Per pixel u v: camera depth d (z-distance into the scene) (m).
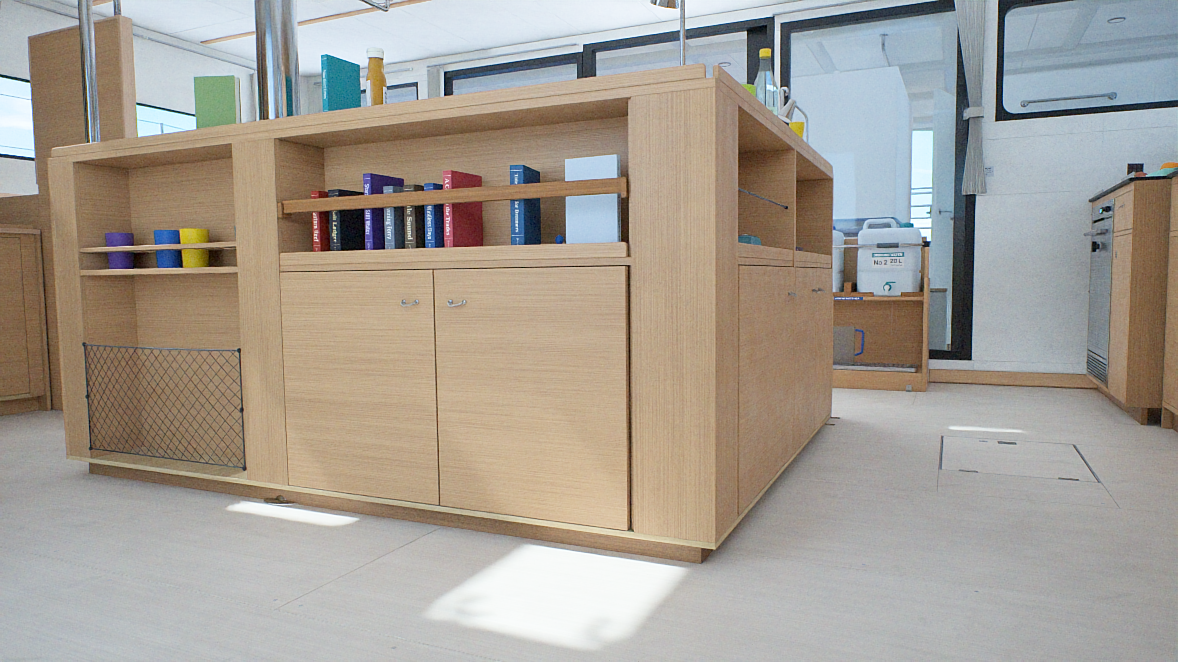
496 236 1.816
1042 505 1.887
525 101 1.573
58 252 2.239
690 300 1.460
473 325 1.665
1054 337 3.792
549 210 1.753
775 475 1.971
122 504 1.989
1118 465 2.265
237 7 4.165
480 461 1.683
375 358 1.782
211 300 2.225
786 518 1.813
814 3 4.141
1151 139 3.571
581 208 1.635
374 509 1.868
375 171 1.948
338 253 1.809
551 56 4.800
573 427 1.582
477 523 1.746
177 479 2.155
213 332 2.231
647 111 1.467
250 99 5.173
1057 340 3.788
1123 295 2.948
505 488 1.661
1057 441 2.596
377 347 1.777
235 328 2.193
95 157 2.140
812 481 2.135
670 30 4.479
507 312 1.627
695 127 1.431
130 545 1.678
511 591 1.410
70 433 2.277
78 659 1.170
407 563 1.555
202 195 2.209
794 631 1.238
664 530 1.516
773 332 1.911
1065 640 1.194
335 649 1.195
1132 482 2.081
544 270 1.584
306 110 5.622
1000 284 3.873
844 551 1.592
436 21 4.439
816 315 2.509
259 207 1.898
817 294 2.519
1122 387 2.928
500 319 1.635
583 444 1.576
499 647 1.196
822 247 2.821
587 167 1.621
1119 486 2.044
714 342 1.446
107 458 2.245
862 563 1.525
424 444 1.742
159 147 2.030
